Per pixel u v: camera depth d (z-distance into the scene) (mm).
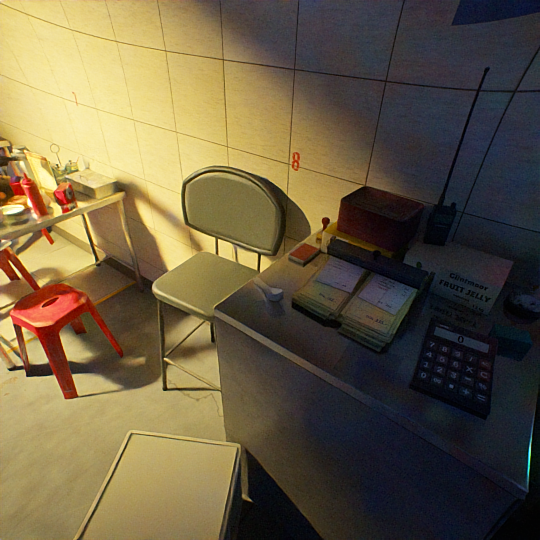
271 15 1118
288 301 962
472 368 770
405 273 906
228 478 1154
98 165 2162
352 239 1084
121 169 2032
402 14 924
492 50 861
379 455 805
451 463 682
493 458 645
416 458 735
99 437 1689
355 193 1104
